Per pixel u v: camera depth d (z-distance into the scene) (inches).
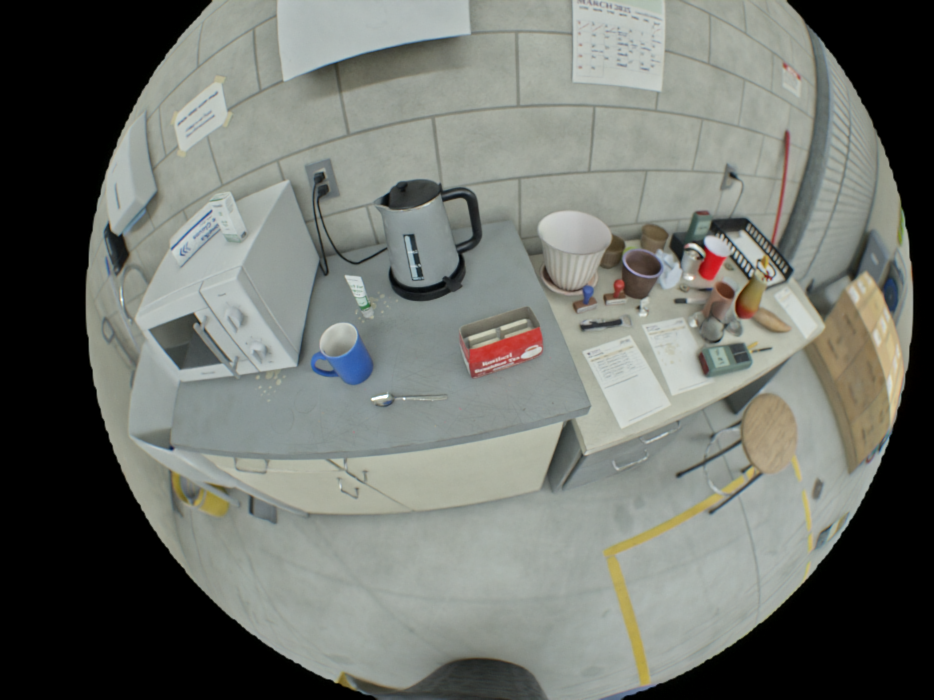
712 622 21.44
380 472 26.66
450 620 31.78
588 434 25.72
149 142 13.96
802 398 51.27
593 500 46.43
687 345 30.93
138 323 14.63
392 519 44.76
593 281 36.23
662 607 29.17
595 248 35.60
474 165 31.91
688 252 37.27
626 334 32.43
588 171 34.93
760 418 33.19
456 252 29.42
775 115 30.35
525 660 25.03
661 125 31.62
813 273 65.29
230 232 18.39
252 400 21.79
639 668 17.80
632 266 36.48
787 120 30.84
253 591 25.60
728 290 31.12
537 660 24.84
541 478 39.62
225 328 18.87
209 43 11.11
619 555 38.77
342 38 15.38
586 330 32.65
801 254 54.67
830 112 23.69
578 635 28.35
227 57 14.35
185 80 12.45
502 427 21.07
